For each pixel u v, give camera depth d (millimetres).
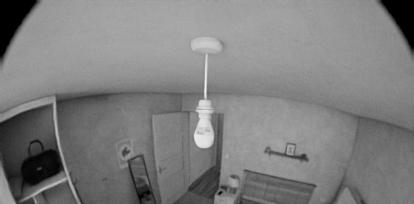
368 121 1093
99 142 1498
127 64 443
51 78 257
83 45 177
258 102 2206
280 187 2371
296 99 1790
